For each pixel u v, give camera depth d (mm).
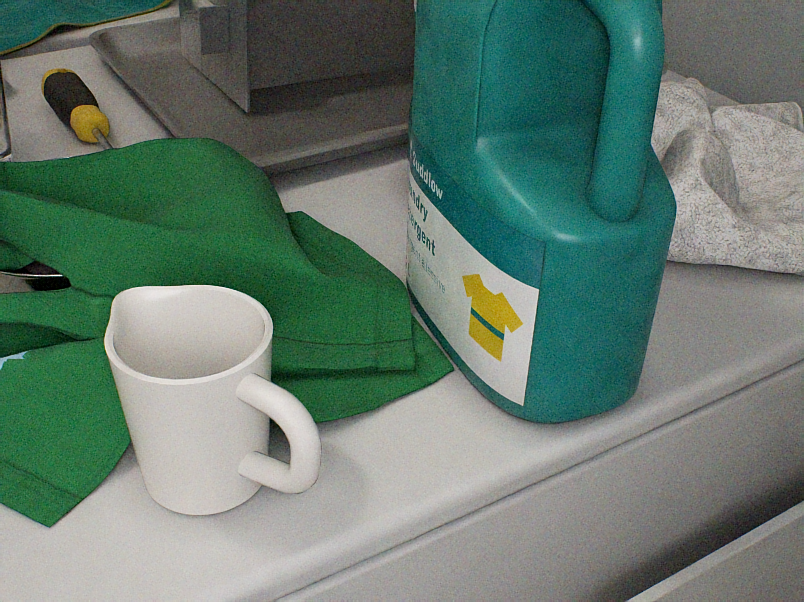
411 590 476
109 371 462
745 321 580
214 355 459
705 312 587
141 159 638
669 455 547
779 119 762
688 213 612
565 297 446
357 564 447
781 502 675
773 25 989
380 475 464
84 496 444
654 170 463
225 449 415
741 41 1031
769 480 643
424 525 453
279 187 702
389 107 824
